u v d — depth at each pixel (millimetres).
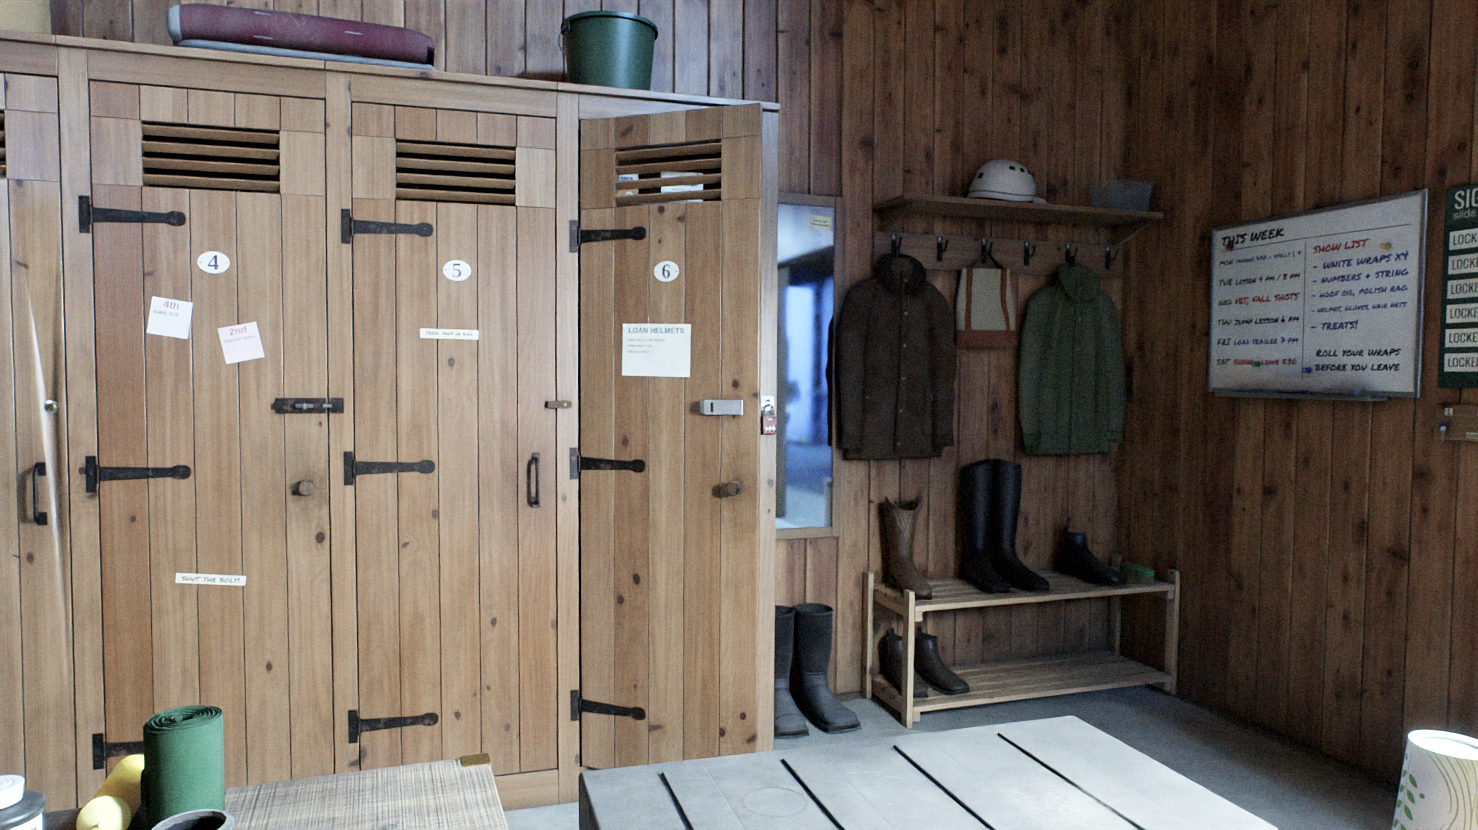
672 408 2533
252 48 2387
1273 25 3168
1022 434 3687
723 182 2456
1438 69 2652
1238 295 3306
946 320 3540
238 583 2391
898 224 3564
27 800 1044
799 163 3434
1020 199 3448
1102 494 3900
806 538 3511
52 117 2226
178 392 2332
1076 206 3507
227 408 2366
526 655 2620
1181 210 3569
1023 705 3483
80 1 2744
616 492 2603
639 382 2565
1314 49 3021
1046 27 3721
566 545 2640
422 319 2498
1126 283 3861
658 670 2580
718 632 2513
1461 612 2604
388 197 2458
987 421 3723
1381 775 2828
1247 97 3272
